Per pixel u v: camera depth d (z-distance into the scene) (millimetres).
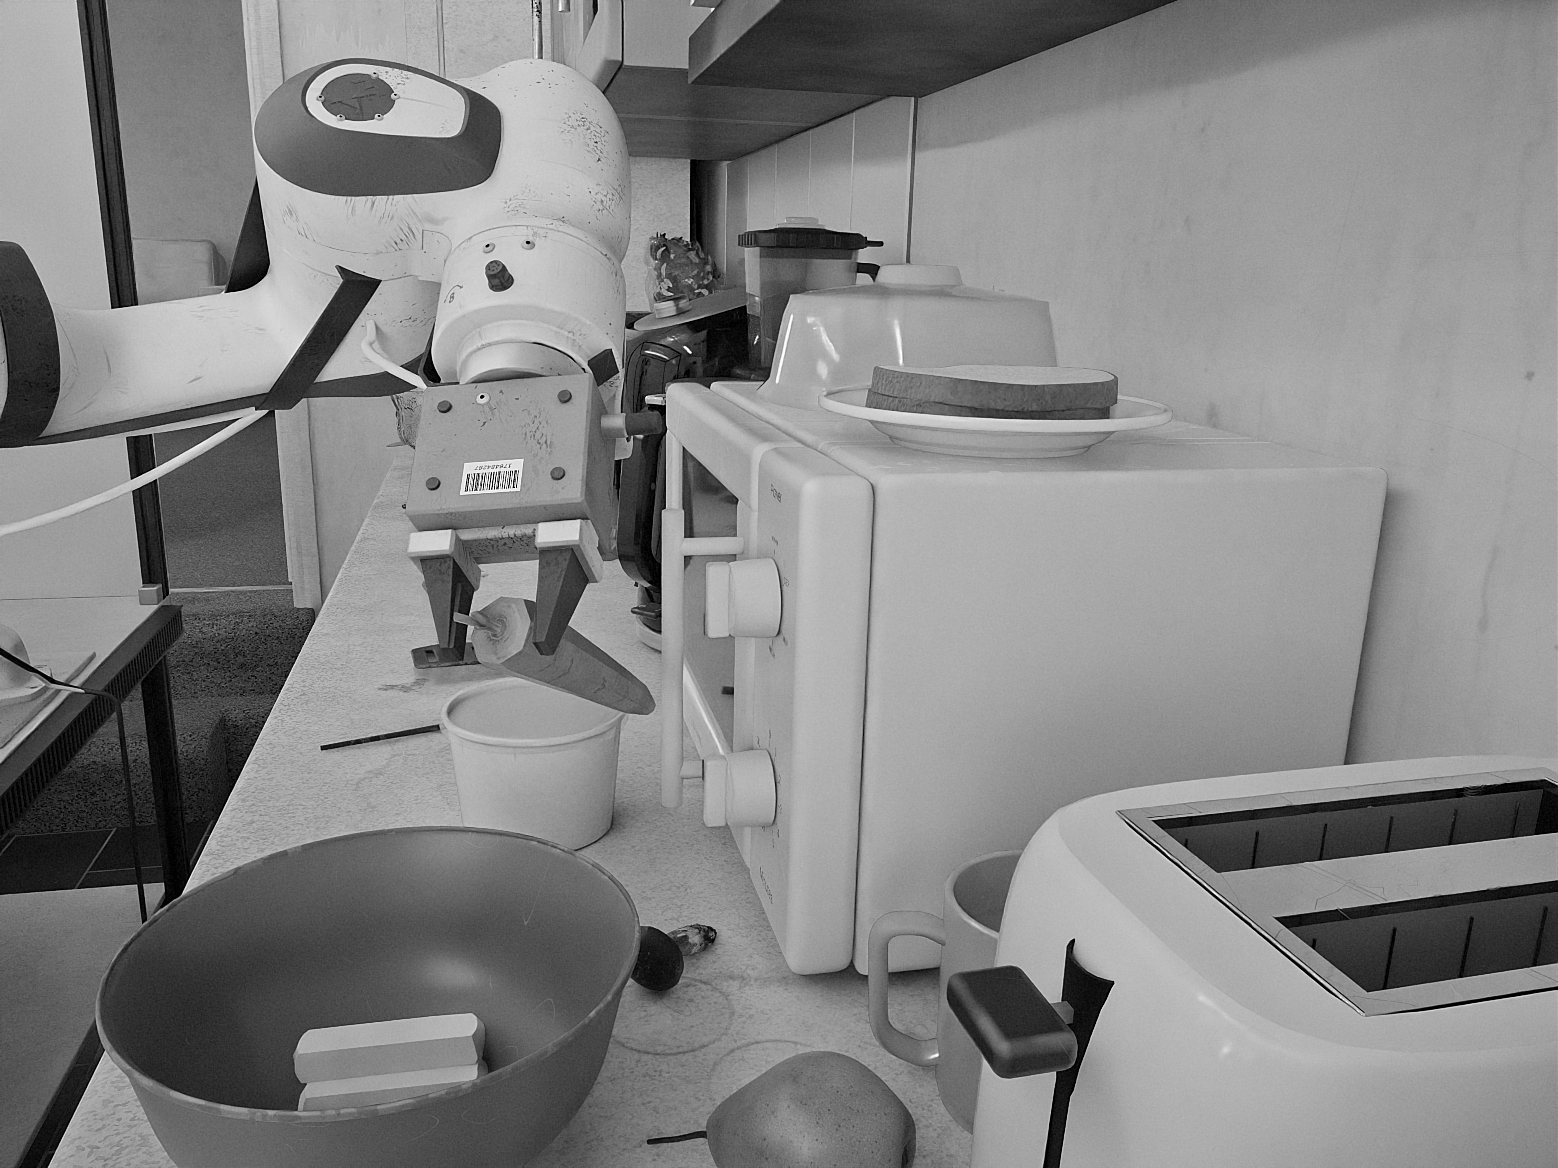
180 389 594
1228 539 563
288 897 537
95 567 1877
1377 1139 255
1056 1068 298
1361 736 618
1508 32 515
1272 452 617
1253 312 694
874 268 1290
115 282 1756
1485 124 528
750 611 555
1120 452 604
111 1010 429
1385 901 320
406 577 1342
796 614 534
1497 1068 258
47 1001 1688
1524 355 512
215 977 506
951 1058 497
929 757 557
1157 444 636
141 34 6564
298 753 860
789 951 574
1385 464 595
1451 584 556
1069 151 907
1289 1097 260
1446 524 558
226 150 6796
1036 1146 337
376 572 1360
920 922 496
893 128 1276
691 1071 531
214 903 510
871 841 563
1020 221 995
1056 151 928
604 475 533
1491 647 534
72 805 2658
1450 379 552
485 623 487
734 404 788
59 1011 1667
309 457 2884
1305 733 602
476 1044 483
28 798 1270
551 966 546
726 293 1578
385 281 584
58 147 1723
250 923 524
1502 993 280
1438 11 552
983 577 540
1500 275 523
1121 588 557
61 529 1853
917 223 1235
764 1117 428
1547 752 508
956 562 535
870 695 546
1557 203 494
